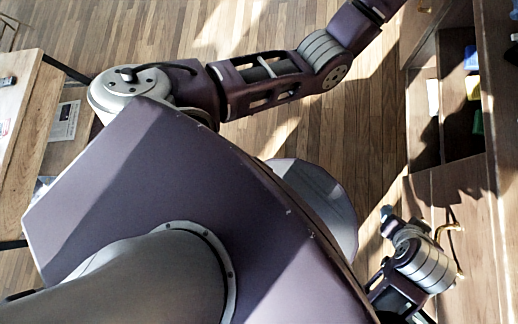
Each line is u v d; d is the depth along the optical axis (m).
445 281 0.298
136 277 0.073
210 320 0.100
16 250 1.437
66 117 1.399
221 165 0.137
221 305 0.111
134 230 0.145
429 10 0.617
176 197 0.141
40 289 0.165
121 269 0.073
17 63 1.082
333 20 0.351
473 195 0.411
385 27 1.046
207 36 1.348
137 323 0.064
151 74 0.251
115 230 0.150
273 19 1.236
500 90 0.377
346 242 0.679
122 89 0.229
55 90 1.156
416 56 0.750
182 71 0.274
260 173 0.134
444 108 0.585
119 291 0.065
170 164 0.148
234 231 0.126
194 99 0.259
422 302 0.318
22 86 1.030
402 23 0.839
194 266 0.101
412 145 0.763
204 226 0.132
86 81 1.299
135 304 0.066
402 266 0.328
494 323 0.349
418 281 0.318
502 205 0.345
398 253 0.346
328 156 0.999
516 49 0.382
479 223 0.392
